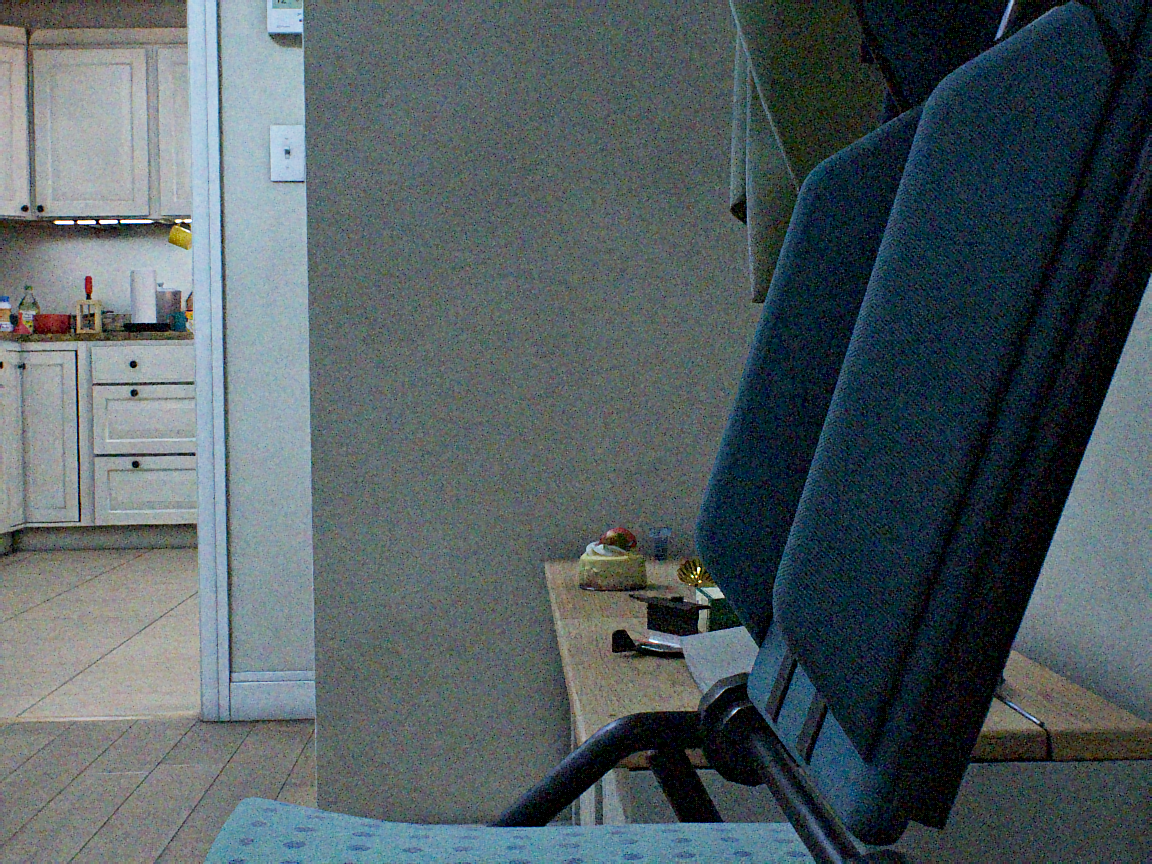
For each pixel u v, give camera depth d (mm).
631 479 2498
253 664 3821
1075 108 689
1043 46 688
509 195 2483
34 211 8037
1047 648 1565
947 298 689
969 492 698
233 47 3789
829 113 1971
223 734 3673
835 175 981
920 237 688
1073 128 689
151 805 3064
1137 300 670
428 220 2479
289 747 3533
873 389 689
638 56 2485
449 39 2475
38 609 5757
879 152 982
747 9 2005
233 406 3807
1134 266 667
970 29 985
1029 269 690
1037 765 1239
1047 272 699
